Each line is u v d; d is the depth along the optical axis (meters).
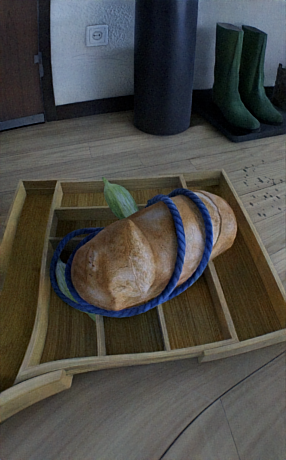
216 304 0.362
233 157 0.798
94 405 0.254
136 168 0.732
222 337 0.315
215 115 1.052
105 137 0.873
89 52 0.897
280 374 0.282
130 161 0.759
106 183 0.528
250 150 0.837
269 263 0.407
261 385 0.272
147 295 0.321
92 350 0.287
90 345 0.293
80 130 0.911
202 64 1.093
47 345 0.285
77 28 0.828
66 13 0.778
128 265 0.313
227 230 0.391
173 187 0.636
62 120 0.979
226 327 0.310
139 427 0.243
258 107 1.025
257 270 0.442
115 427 0.244
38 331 0.275
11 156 0.751
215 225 0.387
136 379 0.272
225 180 0.617
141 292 0.312
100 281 0.303
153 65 0.766
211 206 0.410
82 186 0.594
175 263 0.330
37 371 0.241
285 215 0.584
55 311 0.335
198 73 1.110
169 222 0.370
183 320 0.347
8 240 0.434
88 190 0.602
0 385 0.264
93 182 0.592
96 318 0.309
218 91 1.022
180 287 0.347
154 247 0.342
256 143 0.879
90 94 0.987
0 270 0.367
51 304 0.345
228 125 0.955
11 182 0.642
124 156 0.780
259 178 0.709
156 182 0.619
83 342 0.295
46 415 0.251
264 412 0.257
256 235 0.466
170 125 0.874
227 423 0.249
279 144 0.881
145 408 0.252
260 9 1.029
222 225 0.391
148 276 0.313
